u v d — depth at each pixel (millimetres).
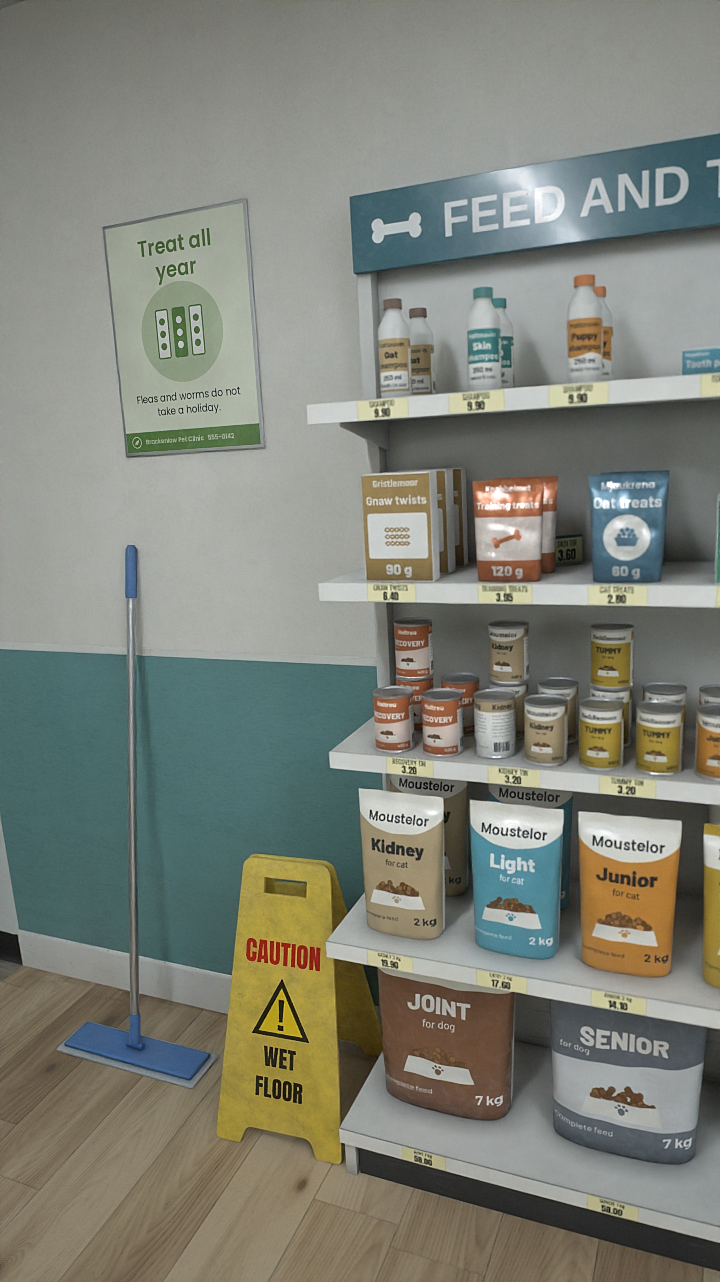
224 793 2159
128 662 2094
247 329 1844
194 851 2240
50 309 2035
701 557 1573
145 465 2031
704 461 1535
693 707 1639
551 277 1563
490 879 1545
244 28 1707
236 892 2217
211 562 2021
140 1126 1929
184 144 1812
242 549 1981
